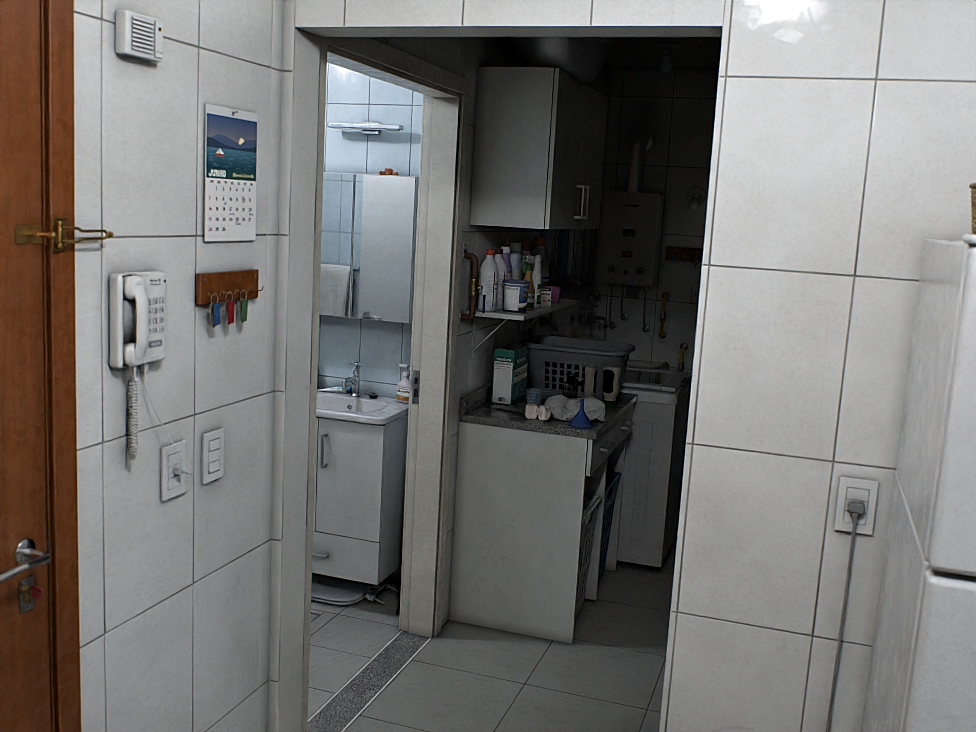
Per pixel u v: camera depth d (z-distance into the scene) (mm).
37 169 1687
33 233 1690
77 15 1735
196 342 2184
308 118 2491
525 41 3773
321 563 4111
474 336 4009
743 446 2166
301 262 2535
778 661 2204
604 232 5834
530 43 3762
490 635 3947
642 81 5813
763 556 2184
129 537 2029
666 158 5827
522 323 4661
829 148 2028
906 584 1641
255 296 2369
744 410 2155
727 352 2151
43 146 1693
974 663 1408
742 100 2071
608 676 3652
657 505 4698
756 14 2039
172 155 2034
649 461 4681
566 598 3892
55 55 1680
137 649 2092
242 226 2298
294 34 2384
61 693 1860
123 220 1911
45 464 1783
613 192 5786
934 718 1436
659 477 4677
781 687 2210
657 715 3383
